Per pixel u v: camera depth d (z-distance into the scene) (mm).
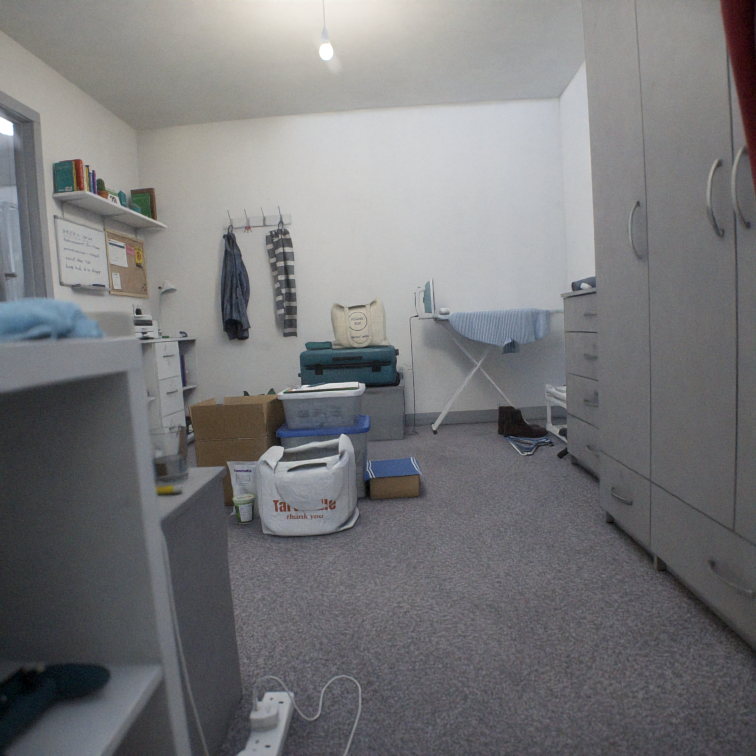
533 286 3920
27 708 474
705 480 1209
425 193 3885
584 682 1066
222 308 3911
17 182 2733
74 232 3070
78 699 529
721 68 1036
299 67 3152
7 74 2515
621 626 1255
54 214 2895
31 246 2757
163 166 3935
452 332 3975
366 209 3912
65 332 509
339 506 1985
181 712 623
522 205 3866
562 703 1010
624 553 1649
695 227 1190
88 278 3203
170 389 3486
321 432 2321
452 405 3750
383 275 3953
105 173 3459
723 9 800
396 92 3591
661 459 1424
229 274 3844
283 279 3871
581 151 3420
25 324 457
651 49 1312
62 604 587
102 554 579
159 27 2602
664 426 1398
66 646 592
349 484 2015
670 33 1213
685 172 1212
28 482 575
